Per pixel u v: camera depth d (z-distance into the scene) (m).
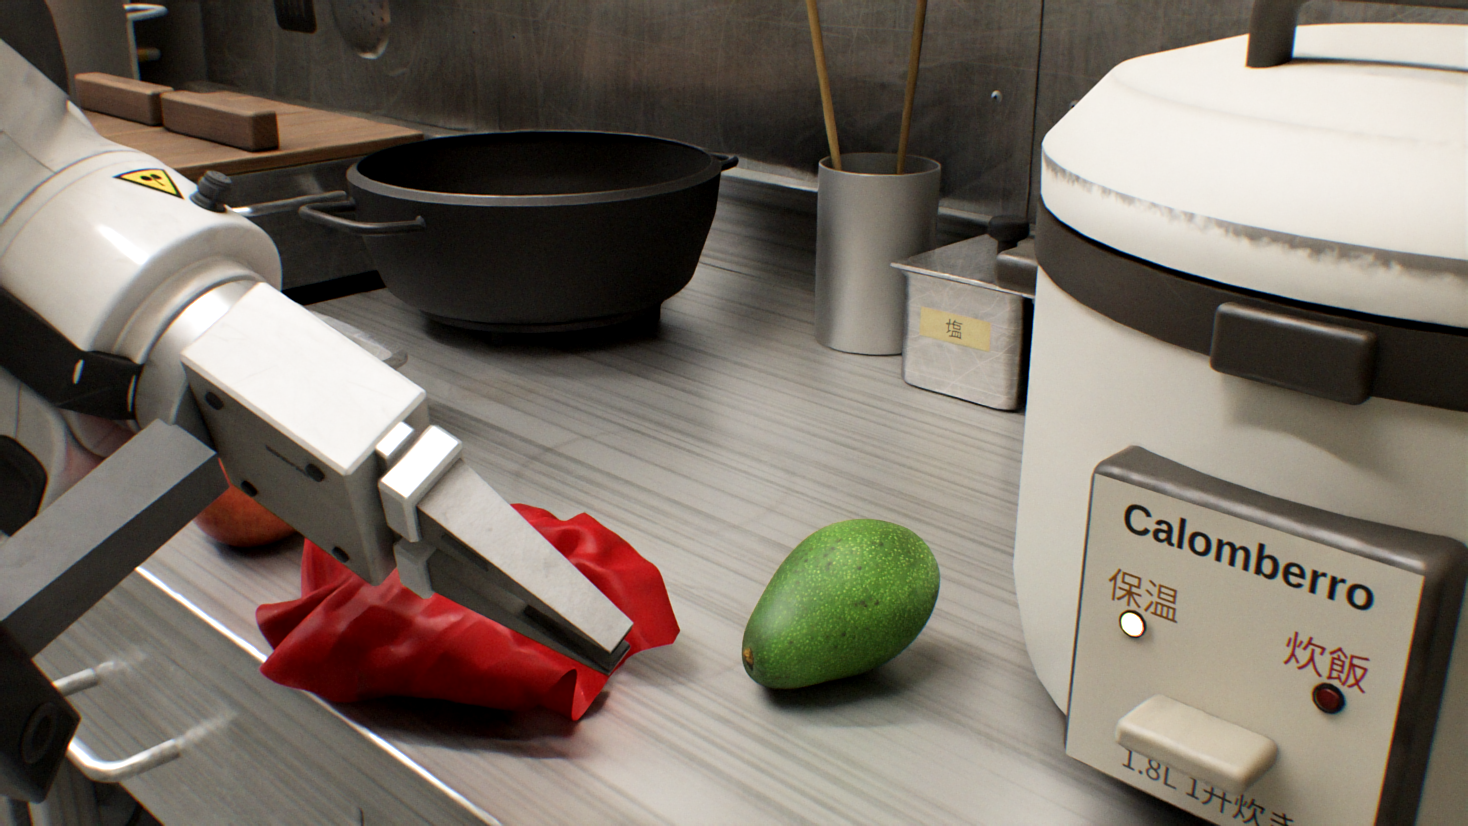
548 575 0.409
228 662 0.606
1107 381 0.449
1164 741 0.404
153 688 0.704
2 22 0.396
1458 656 0.388
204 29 1.710
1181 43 0.861
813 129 1.082
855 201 0.920
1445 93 0.393
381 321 1.021
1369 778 0.389
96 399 0.425
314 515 0.443
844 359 0.945
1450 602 0.374
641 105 1.208
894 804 0.492
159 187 0.440
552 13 1.258
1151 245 0.419
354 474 0.399
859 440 0.810
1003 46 0.948
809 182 1.089
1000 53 0.951
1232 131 0.408
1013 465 0.777
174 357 0.423
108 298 0.414
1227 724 0.411
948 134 0.997
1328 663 0.389
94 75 1.229
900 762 0.516
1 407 0.438
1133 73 0.481
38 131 0.433
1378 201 0.371
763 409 0.856
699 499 0.732
